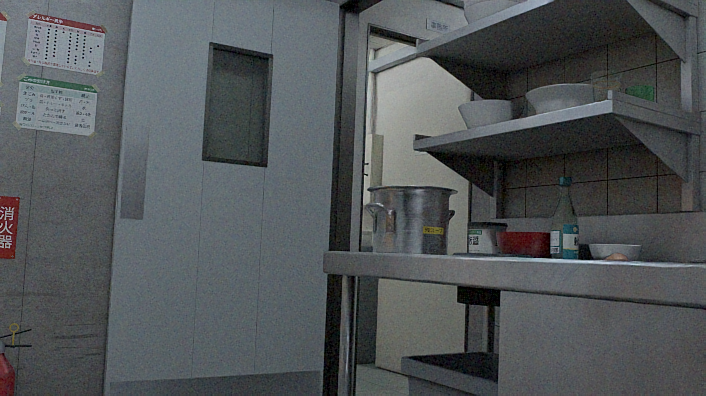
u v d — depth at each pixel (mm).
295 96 2938
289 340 2854
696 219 1495
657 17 1486
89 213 2573
